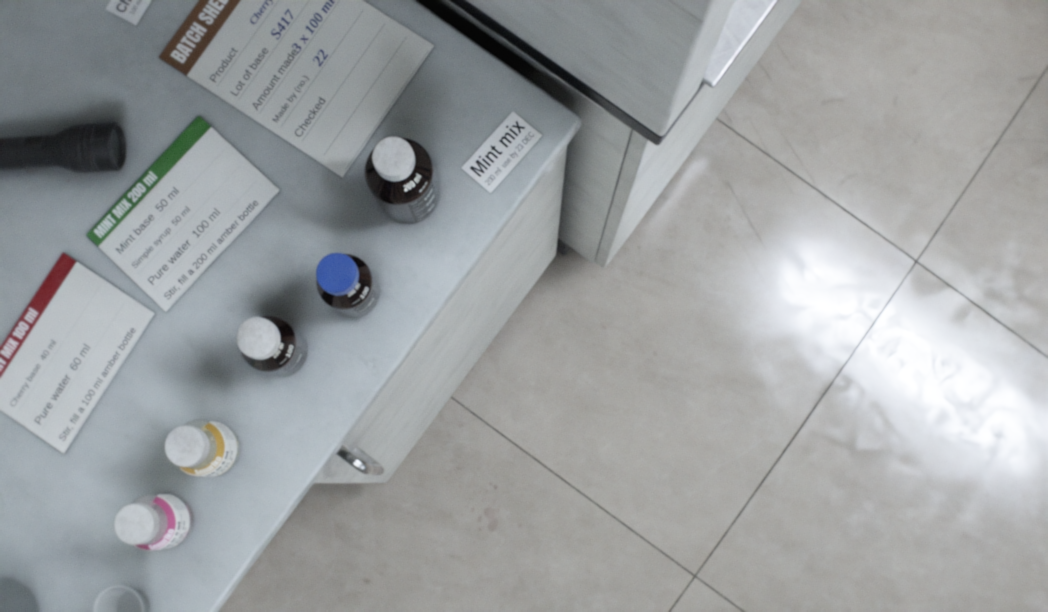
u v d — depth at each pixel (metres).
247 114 1.217
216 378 1.187
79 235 1.206
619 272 2.086
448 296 1.197
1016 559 2.020
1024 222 2.090
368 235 1.203
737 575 2.023
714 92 1.615
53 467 1.178
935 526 2.029
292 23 1.228
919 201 2.096
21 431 1.183
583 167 1.486
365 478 1.664
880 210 2.095
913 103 2.118
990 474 2.038
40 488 1.176
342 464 1.390
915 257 2.084
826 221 2.094
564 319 2.078
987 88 2.120
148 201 1.207
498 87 1.220
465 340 1.657
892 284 2.079
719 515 2.035
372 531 2.038
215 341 1.192
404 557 2.032
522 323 2.077
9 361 1.188
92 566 1.166
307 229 1.204
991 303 2.074
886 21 2.136
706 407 2.057
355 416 1.182
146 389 1.187
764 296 2.079
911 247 2.087
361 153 1.213
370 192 1.208
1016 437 2.045
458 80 1.221
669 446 2.050
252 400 1.185
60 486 1.176
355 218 1.205
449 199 1.207
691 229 2.094
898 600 2.014
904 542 2.026
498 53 1.296
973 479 2.038
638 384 2.063
